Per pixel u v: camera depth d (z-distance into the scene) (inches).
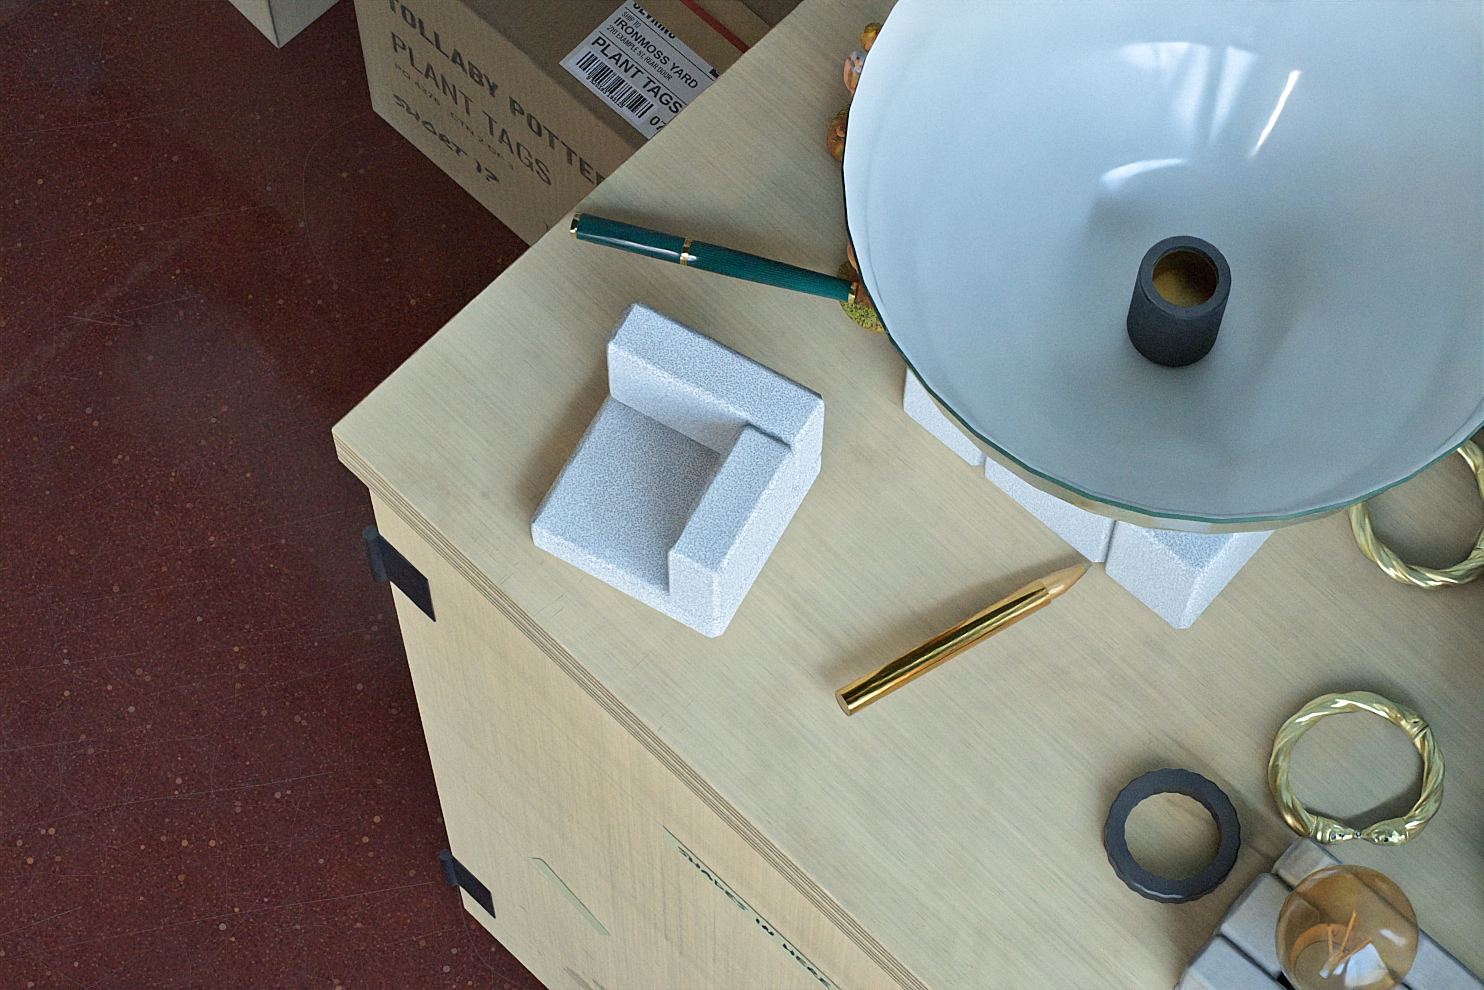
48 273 110.61
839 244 71.97
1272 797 68.06
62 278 110.55
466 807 88.73
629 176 72.46
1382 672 68.93
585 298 71.53
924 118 65.70
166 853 104.26
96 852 104.26
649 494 69.04
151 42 113.40
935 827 67.82
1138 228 68.66
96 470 108.37
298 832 104.51
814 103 73.05
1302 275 68.01
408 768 105.21
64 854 104.23
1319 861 66.00
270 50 113.31
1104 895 67.38
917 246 65.84
